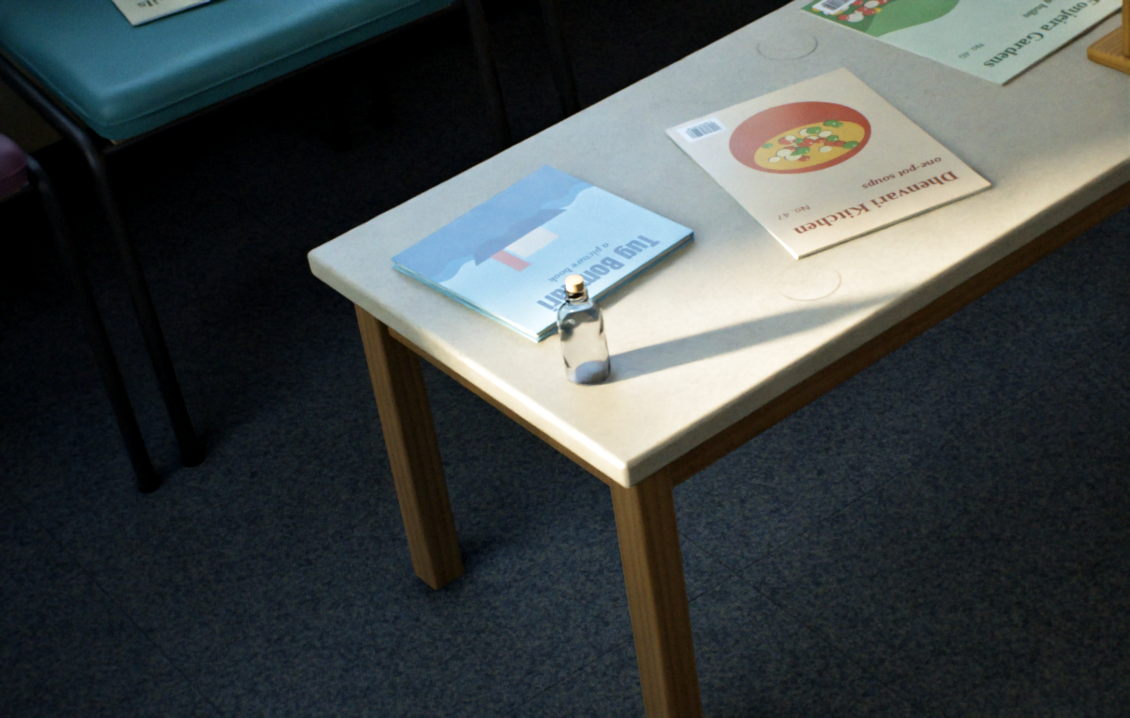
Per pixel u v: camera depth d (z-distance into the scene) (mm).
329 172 3198
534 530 2543
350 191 3151
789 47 2468
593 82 3304
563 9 3488
